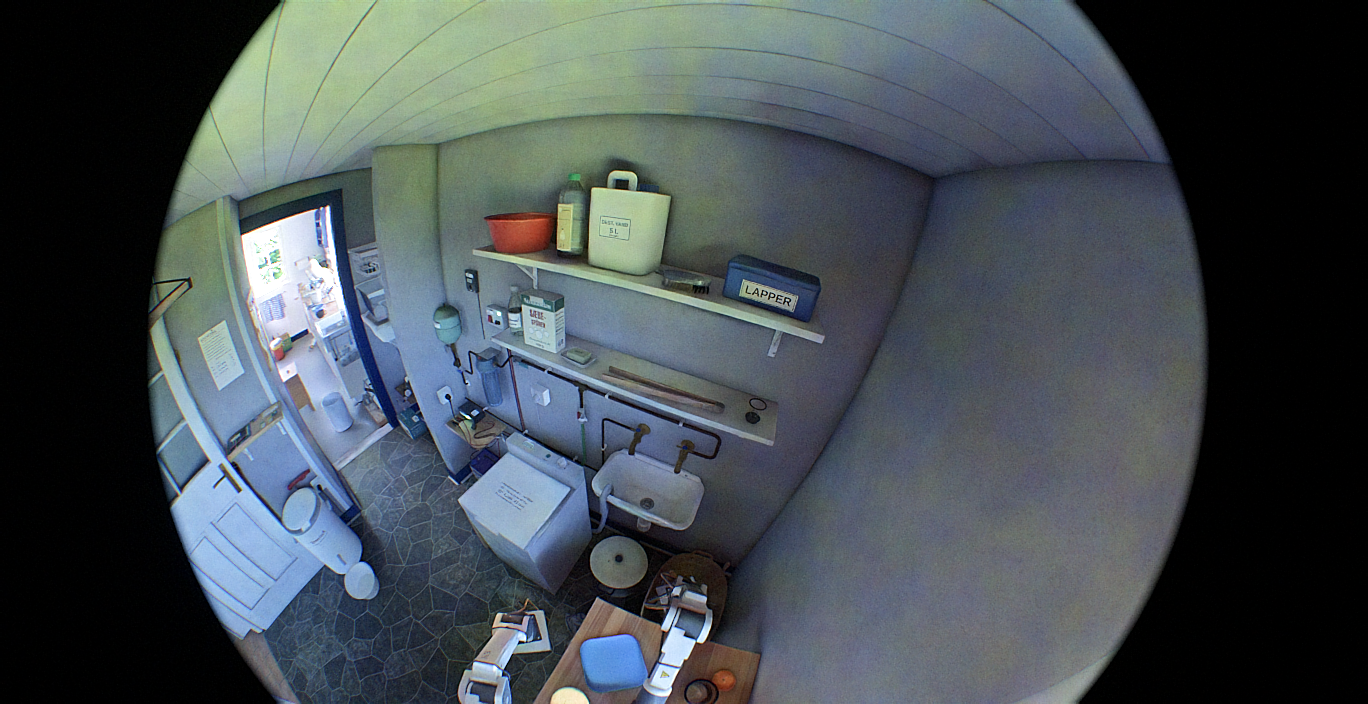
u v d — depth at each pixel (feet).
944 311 1.518
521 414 5.104
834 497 2.428
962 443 1.062
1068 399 0.466
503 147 2.920
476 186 3.308
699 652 2.055
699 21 0.736
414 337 4.091
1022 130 0.470
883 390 2.208
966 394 1.139
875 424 2.166
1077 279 0.447
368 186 3.924
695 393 3.155
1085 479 0.297
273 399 2.047
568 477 4.069
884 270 2.265
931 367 1.561
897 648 0.753
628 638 2.104
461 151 3.127
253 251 4.038
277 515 1.748
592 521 5.909
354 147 1.860
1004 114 0.476
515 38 0.801
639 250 2.343
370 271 4.234
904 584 1.009
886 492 1.624
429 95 1.241
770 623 2.313
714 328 3.102
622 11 0.688
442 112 1.729
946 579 0.758
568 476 4.058
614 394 4.008
